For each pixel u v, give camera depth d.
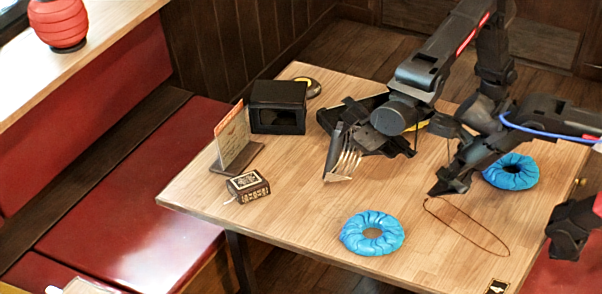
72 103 1.808
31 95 1.500
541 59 2.829
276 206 1.537
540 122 1.139
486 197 1.532
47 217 1.870
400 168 1.601
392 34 3.038
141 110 2.152
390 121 1.289
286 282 2.186
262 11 2.573
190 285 1.802
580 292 1.626
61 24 1.512
